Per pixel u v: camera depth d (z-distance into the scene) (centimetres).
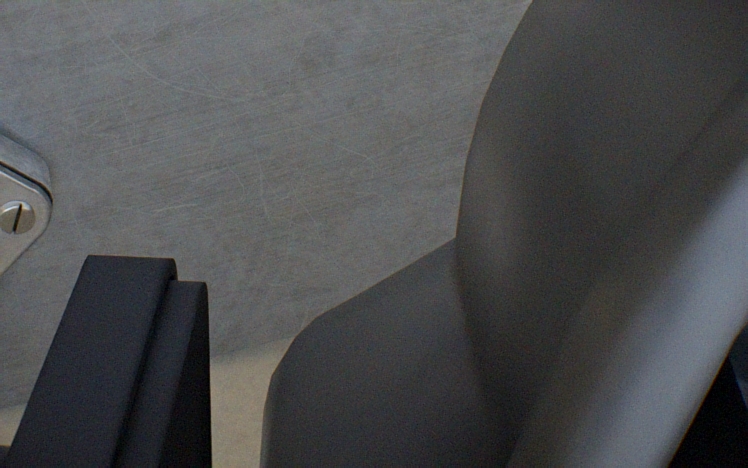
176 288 8.8
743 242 6.2
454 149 54.8
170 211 53.8
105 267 8.8
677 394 6.4
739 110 6.4
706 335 6.3
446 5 50.9
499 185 10.9
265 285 56.9
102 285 8.6
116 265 8.8
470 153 12.4
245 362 59.9
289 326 58.5
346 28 50.7
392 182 55.1
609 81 9.5
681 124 8.0
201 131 52.0
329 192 54.8
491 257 10.6
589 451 6.4
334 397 11.8
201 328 8.9
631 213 7.9
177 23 49.2
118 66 49.7
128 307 8.4
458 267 12.2
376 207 55.7
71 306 8.4
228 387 59.0
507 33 52.1
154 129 51.5
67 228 53.4
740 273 6.2
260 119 52.2
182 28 49.4
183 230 54.5
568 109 9.9
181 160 52.6
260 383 58.9
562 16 11.3
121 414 7.4
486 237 10.9
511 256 9.9
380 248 56.9
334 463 10.8
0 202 49.5
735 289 6.2
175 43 49.7
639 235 6.6
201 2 48.9
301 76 51.5
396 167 54.7
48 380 7.7
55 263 54.2
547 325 8.6
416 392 10.9
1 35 48.2
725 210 6.1
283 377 12.8
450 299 11.9
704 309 6.2
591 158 9.0
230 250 55.5
